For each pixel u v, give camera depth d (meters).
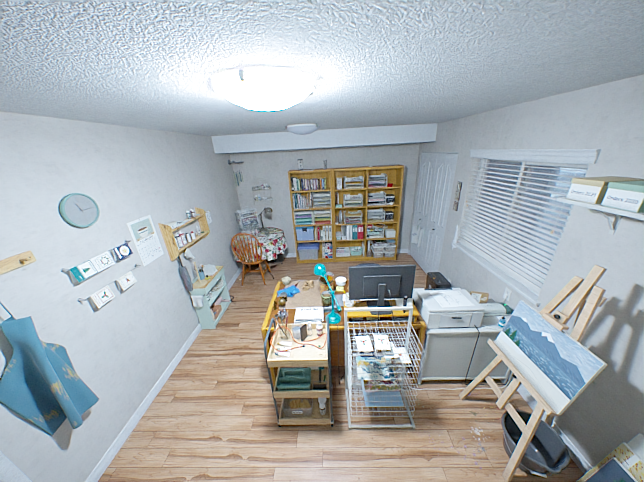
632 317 1.256
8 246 1.222
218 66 0.763
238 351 2.617
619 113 1.278
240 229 4.467
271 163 4.160
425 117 2.537
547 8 0.527
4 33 0.508
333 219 4.304
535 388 1.390
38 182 1.360
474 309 1.846
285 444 1.762
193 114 1.600
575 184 1.291
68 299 1.491
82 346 1.564
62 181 1.484
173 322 2.473
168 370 2.357
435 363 2.043
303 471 1.608
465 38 0.657
